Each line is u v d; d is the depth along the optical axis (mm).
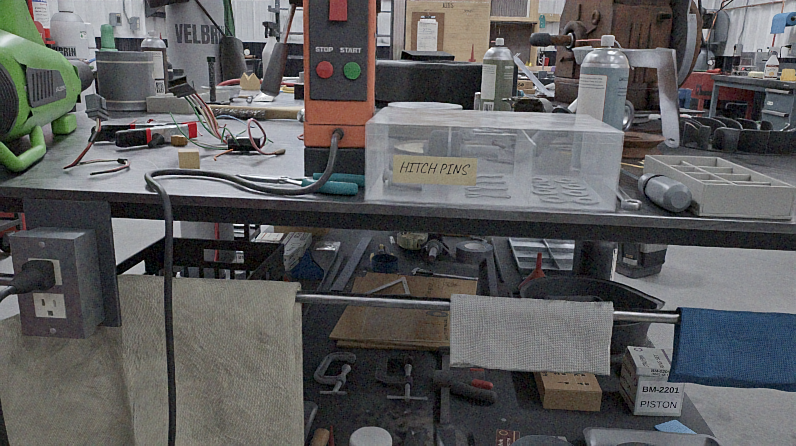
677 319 740
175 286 774
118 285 778
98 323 729
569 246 2600
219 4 2585
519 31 7597
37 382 786
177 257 1686
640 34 1391
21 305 694
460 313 754
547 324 749
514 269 2314
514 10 7251
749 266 3349
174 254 1684
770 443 1814
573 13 1521
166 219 682
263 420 798
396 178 684
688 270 3258
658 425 1359
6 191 711
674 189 668
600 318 740
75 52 4380
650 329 2544
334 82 750
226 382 791
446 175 679
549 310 745
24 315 697
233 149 969
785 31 5902
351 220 799
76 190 704
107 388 820
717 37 7099
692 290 2981
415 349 1670
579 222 671
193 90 959
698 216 668
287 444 802
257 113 1403
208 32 2559
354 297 766
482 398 1422
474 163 673
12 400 780
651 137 1089
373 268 2254
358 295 767
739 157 1072
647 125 1461
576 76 1520
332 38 737
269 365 774
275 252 1577
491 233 790
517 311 749
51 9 4445
